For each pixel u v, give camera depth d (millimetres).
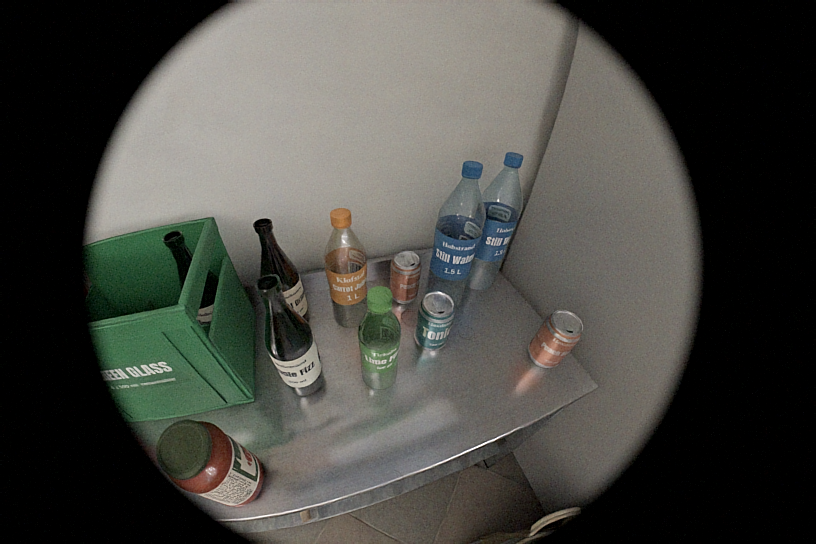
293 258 590
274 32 332
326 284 630
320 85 399
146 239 389
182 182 417
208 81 342
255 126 405
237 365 396
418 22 379
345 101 426
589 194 481
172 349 301
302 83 389
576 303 555
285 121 416
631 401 448
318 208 534
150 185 399
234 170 436
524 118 547
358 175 517
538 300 665
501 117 531
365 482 358
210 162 414
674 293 358
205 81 341
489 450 794
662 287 378
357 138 472
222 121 383
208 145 397
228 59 334
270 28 327
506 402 453
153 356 301
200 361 333
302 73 380
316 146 458
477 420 430
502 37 427
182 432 248
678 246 342
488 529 746
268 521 621
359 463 377
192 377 349
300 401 444
